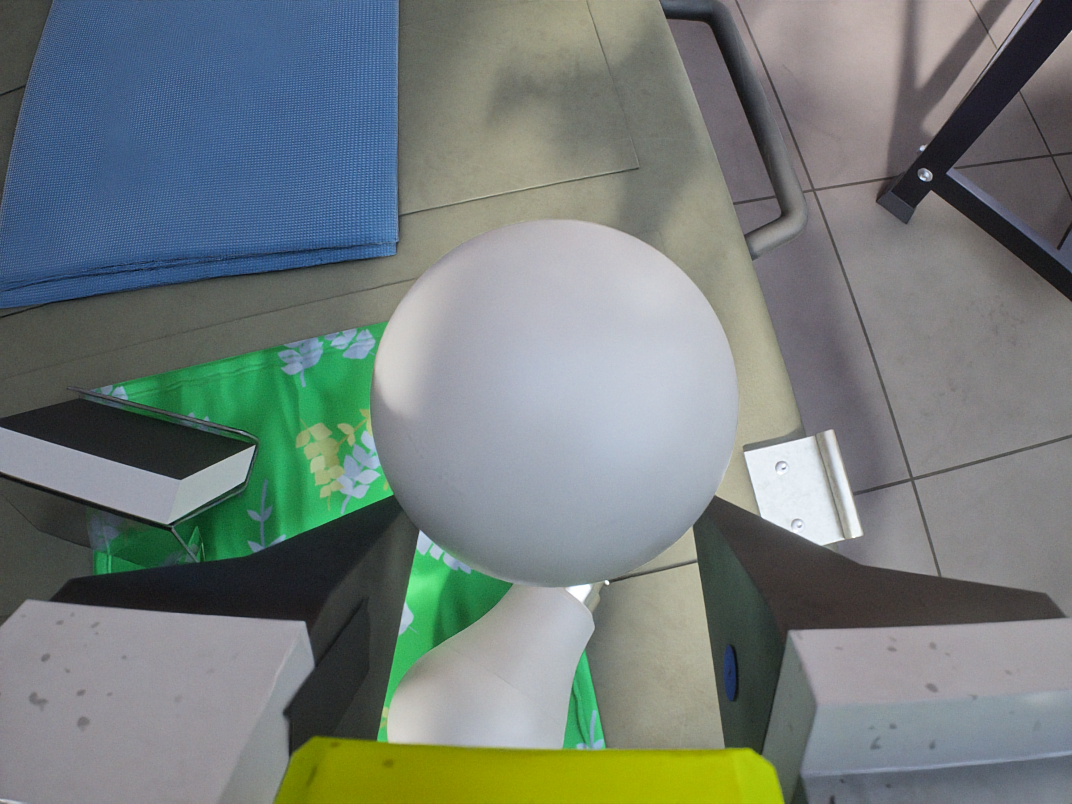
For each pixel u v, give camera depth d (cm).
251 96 32.8
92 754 5.8
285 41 33.6
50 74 33.4
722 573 10.8
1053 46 56.8
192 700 6.5
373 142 32.0
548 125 32.4
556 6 34.2
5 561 28.0
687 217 31.3
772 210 90.8
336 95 32.6
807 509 27.9
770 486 28.1
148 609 8.2
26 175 31.9
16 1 35.8
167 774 5.7
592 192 31.7
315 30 33.6
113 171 32.0
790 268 88.8
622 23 34.0
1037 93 95.4
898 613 8.0
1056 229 89.8
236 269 30.8
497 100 32.8
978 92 67.1
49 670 6.8
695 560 27.8
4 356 30.5
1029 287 87.7
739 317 30.1
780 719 7.6
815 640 7.3
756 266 88.9
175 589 8.5
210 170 31.8
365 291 30.6
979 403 84.1
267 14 34.0
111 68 33.6
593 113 32.5
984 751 6.7
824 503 27.9
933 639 7.2
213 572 9.1
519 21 34.0
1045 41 57.1
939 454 82.7
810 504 27.9
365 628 9.8
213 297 30.9
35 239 31.1
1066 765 6.5
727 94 95.2
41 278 30.7
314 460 28.8
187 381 29.7
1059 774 6.4
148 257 30.5
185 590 8.5
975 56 96.9
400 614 12.1
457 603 27.3
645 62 33.4
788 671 7.4
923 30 98.1
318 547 10.2
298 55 33.3
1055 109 94.7
